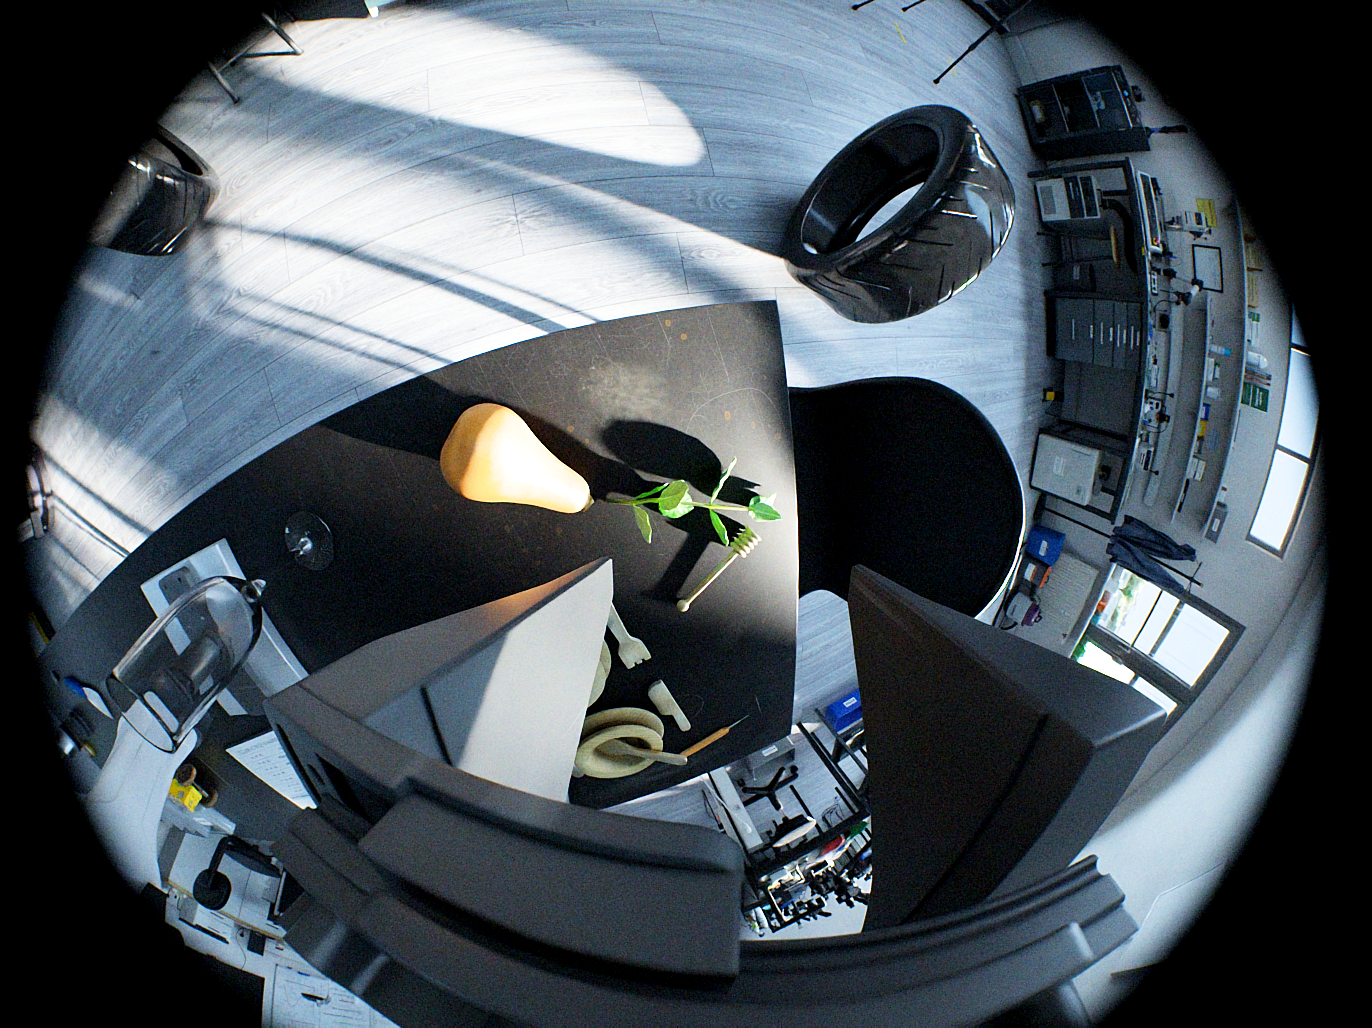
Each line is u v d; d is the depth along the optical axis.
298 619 0.238
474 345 0.790
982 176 0.339
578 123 0.603
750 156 0.765
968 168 0.333
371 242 0.570
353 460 0.219
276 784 0.277
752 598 0.401
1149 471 1.300
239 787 0.252
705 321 0.270
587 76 0.528
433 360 0.766
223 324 0.442
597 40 0.461
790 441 0.339
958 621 0.052
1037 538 2.330
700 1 0.418
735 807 1.520
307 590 0.234
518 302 0.784
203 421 0.504
